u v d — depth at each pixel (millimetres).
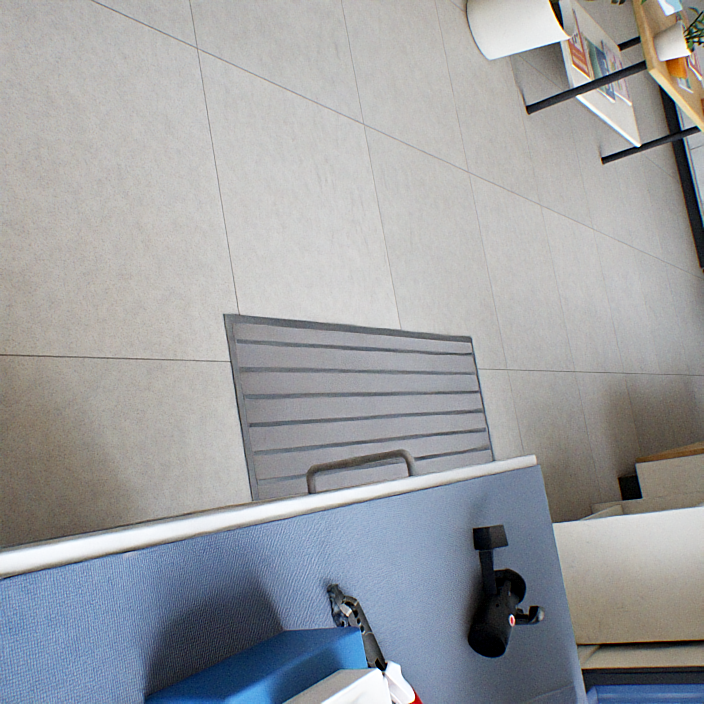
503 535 810
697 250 5452
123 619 478
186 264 1520
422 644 722
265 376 1630
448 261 2411
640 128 4866
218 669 507
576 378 3082
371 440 1884
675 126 5535
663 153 5257
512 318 2708
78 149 1370
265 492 1560
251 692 459
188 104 1619
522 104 3238
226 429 1515
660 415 3912
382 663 644
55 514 1192
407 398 2054
